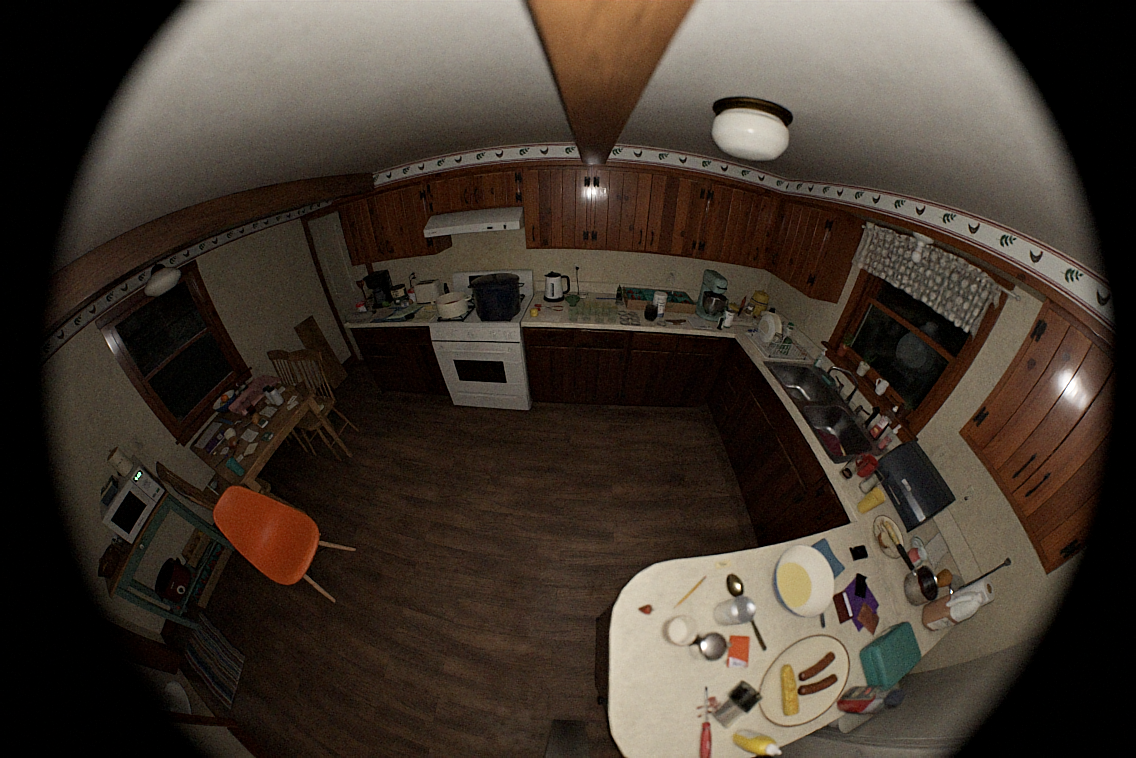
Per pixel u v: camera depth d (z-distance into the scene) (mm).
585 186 1557
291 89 191
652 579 627
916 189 423
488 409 2417
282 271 1729
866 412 1025
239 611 552
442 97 514
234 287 1213
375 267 2226
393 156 1111
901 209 574
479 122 833
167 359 641
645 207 1620
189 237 346
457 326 1886
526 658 923
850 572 505
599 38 167
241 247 1196
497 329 1892
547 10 118
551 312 2001
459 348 1969
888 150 327
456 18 195
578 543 1486
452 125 810
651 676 407
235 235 1099
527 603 1174
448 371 2119
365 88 327
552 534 1530
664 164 1416
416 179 1476
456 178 1515
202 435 892
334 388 2513
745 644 430
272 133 299
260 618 610
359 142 690
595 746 541
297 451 1771
